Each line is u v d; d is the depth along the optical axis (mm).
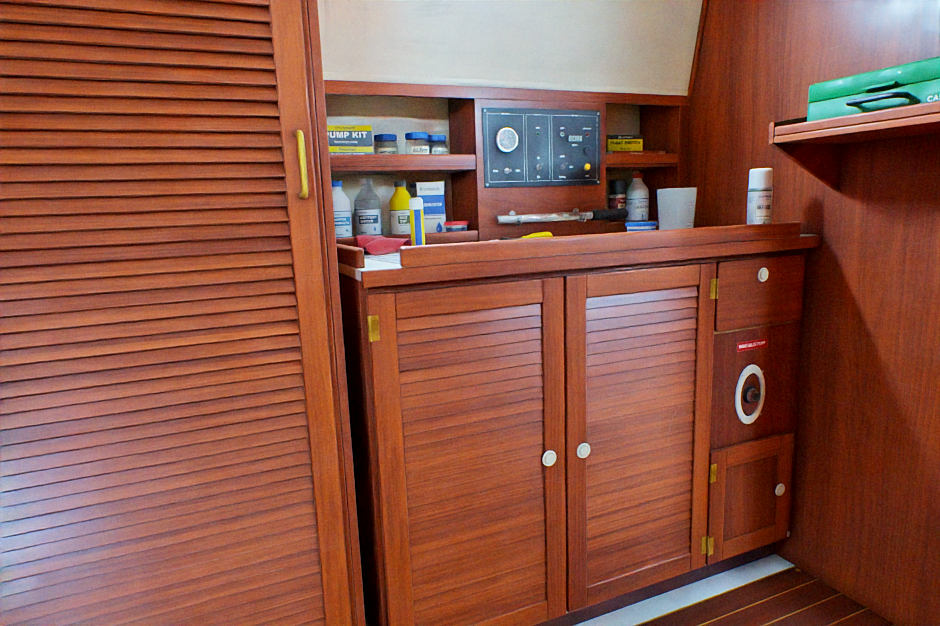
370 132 1465
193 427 912
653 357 1315
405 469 1117
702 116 1730
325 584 1032
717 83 1669
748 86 1577
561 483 1260
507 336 1162
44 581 865
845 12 1326
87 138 806
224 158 874
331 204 957
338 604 1047
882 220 1301
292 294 946
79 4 778
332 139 1439
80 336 837
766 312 1422
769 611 1430
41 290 811
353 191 1596
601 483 1312
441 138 1591
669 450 1374
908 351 1281
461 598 1213
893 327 1304
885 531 1368
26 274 802
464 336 1122
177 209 858
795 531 1590
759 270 1391
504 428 1193
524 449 1218
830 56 1368
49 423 838
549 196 1630
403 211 1531
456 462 1161
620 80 1656
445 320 1105
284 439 969
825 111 1212
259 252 919
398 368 1078
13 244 790
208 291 895
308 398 971
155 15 820
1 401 815
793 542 1599
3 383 814
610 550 1346
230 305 909
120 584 910
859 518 1422
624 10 1589
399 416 1092
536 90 1567
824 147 1341
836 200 1391
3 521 831
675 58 1701
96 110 803
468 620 1226
